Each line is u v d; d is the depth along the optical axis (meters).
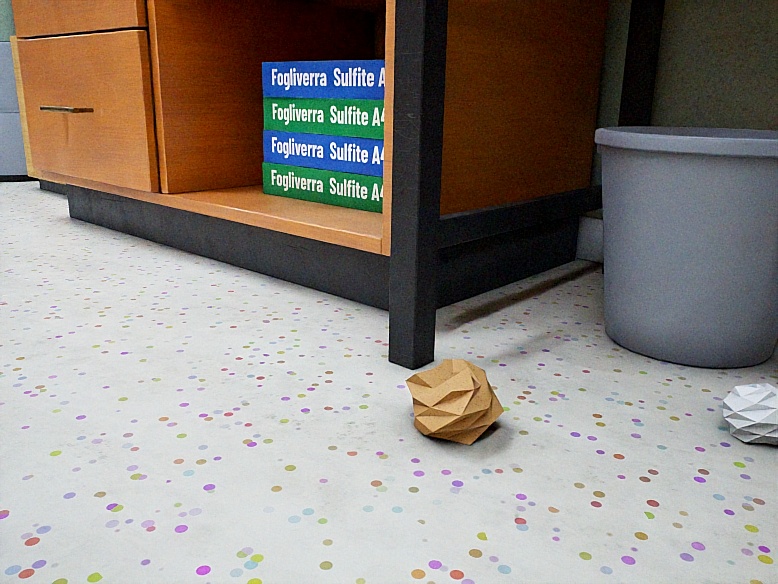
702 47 0.998
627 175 0.702
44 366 0.686
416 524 0.446
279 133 1.066
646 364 0.721
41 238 1.263
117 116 1.113
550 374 0.691
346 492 0.480
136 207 1.268
